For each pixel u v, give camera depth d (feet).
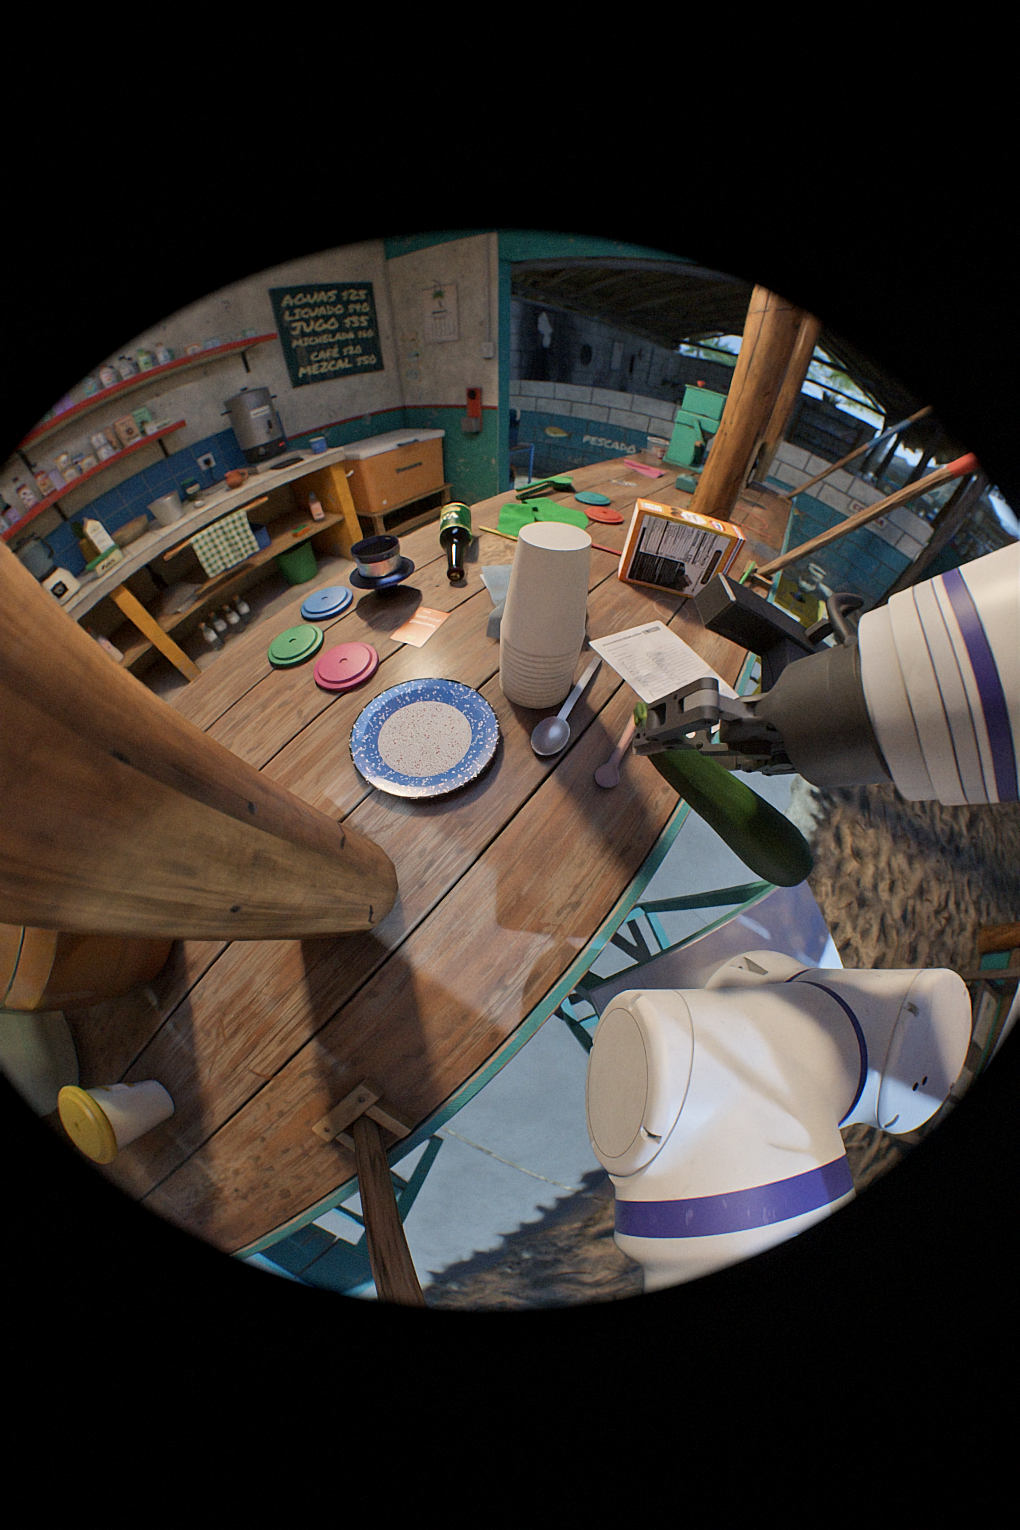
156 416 2.291
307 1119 0.712
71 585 2.551
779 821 0.695
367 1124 0.679
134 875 0.238
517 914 1.065
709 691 0.508
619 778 1.273
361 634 1.634
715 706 0.504
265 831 0.453
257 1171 0.562
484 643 1.583
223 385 2.648
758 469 3.385
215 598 5.770
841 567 6.458
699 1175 0.283
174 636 5.480
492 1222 1.854
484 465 6.173
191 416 2.738
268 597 6.102
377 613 1.706
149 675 5.294
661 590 1.815
